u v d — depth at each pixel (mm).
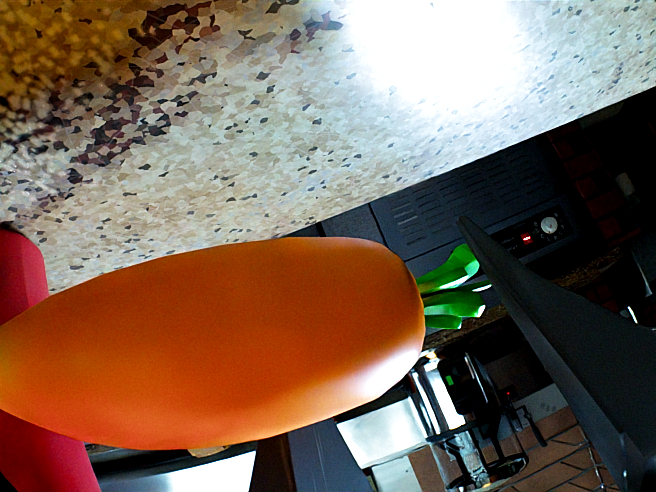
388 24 120
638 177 1675
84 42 90
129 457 1433
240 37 106
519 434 1726
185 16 95
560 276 1158
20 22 78
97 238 154
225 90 119
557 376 113
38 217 131
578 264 1192
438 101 159
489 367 1418
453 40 134
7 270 120
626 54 178
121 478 1363
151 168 134
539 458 1675
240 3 98
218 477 1350
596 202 1237
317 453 115
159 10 91
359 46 123
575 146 1315
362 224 1292
